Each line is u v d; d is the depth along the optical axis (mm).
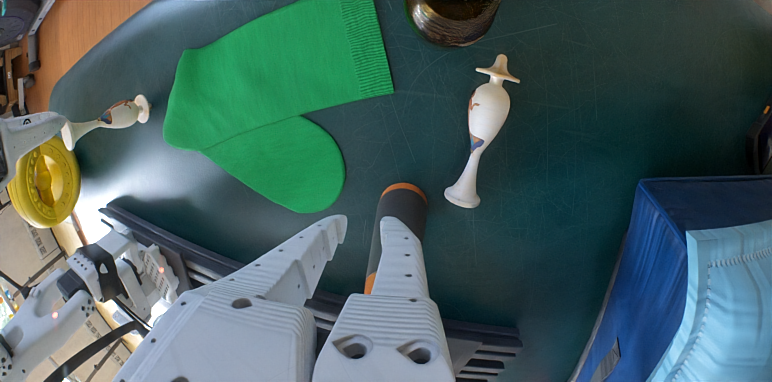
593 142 193
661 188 165
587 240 229
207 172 248
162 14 187
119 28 202
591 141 193
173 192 267
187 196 265
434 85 193
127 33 197
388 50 187
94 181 285
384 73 192
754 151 141
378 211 202
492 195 222
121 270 213
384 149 217
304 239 93
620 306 197
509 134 201
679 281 104
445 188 224
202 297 54
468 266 254
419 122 206
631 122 181
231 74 201
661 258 133
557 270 246
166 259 261
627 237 205
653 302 134
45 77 764
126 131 243
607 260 236
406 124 207
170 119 215
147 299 248
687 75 152
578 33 162
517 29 169
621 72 167
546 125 194
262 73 199
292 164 229
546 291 259
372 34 181
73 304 129
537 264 245
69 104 236
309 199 241
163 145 243
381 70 191
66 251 1393
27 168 169
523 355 308
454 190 204
